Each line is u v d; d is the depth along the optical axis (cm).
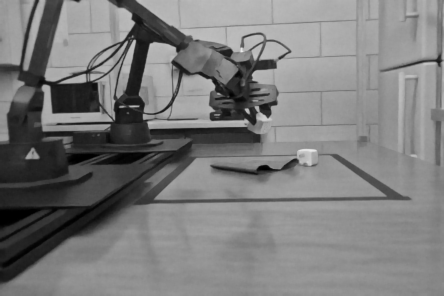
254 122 101.7
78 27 233.0
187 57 77.4
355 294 37.6
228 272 43.4
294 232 55.9
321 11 219.3
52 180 72.3
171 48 229.1
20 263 44.8
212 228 58.7
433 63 136.5
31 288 40.9
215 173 104.5
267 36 223.4
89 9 231.5
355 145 157.7
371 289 38.5
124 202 76.1
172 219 63.9
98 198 60.8
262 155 136.4
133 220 64.0
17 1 231.7
